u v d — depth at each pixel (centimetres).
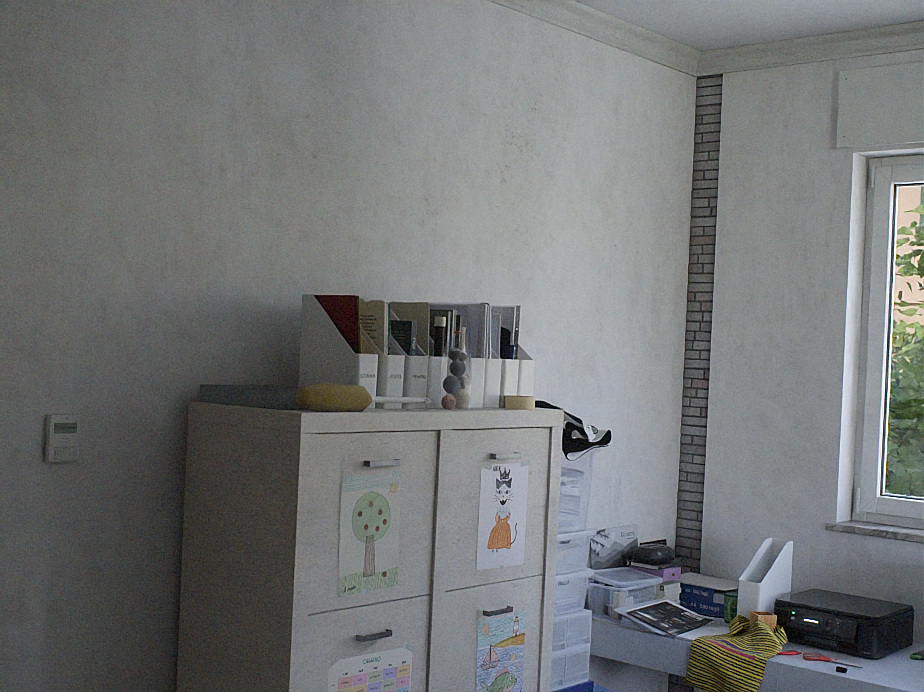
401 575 321.5
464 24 403.1
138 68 312.2
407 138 385.3
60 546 300.4
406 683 324.1
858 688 382.0
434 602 330.1
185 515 323.1
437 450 330.2
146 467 318.2
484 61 411.1
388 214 380.3
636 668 492.1
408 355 339.8
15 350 289.9
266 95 343.2
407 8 383.3
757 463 484.3
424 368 338.7
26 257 291.2
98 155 304.6
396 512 319.1
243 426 307.9
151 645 321.0
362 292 373.3
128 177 311.3
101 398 307.7
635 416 485.1
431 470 328.6
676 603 472.4
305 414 293.9
